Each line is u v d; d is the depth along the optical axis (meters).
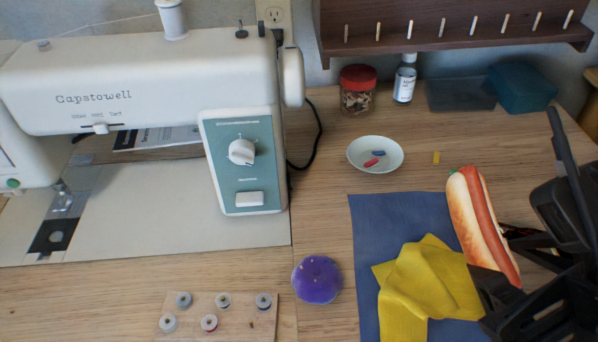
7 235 0.626
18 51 0.495
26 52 0.489
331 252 0.582
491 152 0.724
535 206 0.263
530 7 0.655
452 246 0.581
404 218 0.621
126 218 0.642
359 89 0.759
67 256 0.594
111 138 0.792
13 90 0.459
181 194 0.676
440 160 0.713
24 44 0.509
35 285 0.560
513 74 0.815
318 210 0.640
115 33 0.791
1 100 0.469
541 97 0.772
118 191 0.686
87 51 0.485
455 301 0.507
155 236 0.614
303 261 0.528
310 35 0.821
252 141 0.519
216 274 0.563
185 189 0.684
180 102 0.484
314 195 0.664
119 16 0.768
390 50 0.645
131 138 0.782
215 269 0.569
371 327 0.499
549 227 0.261
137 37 0.508
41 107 0.476
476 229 0.388
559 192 0.244
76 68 0.460
